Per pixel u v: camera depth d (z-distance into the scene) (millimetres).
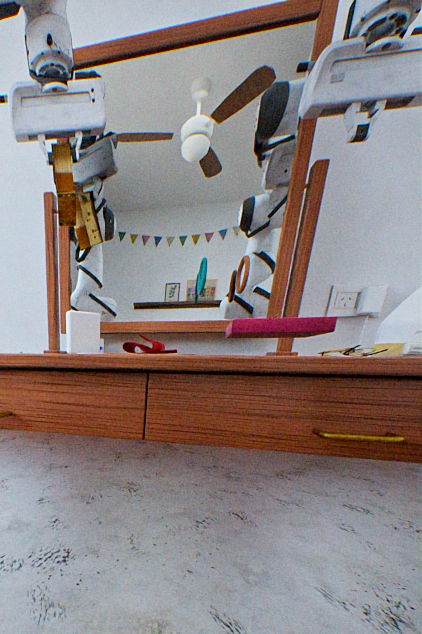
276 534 196
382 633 126
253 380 438
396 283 725
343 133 671
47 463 322
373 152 669
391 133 654
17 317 967
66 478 283
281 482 280
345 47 479
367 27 476
